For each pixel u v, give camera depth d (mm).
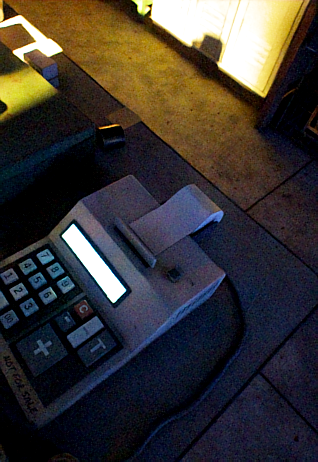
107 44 2135
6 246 515
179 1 1991
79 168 595
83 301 442
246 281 533
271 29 1685
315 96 1977
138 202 489
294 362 1232
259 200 1620
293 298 527
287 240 1512
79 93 718
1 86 563
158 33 2251
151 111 1857
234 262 548
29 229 534
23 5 2253
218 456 1051
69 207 565
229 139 1814
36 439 393
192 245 462
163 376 445
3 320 418
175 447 405
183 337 474
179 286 428
